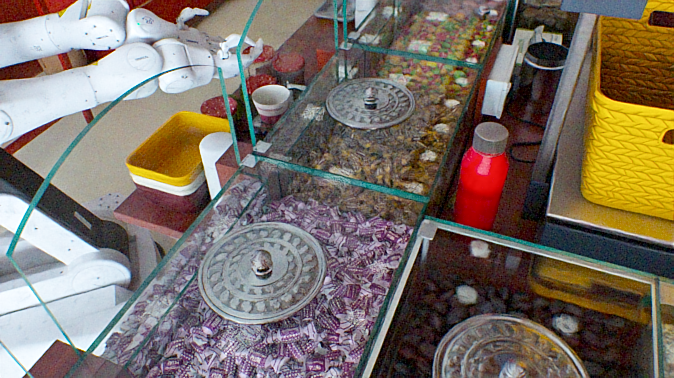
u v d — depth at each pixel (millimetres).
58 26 1049
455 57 1186
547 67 1090
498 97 1057
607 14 555
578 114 891
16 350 1212
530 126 1133
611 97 912
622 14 549
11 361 1219
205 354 648
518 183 999
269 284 636
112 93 1024
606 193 704
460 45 1225
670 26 1230
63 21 1045
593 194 716
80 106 994
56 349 598
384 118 891
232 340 638
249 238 695
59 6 2755
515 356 556
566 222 717
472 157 752
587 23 646
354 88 966
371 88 911
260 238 694
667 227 694
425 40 1247
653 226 696
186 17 1208
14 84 928
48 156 2362
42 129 2280
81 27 1026
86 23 1020
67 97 967
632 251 711
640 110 585
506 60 1098
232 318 604
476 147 741
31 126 952
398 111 905
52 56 2557
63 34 1052
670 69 856
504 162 749
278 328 667
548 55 1165
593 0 552
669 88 871
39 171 2285
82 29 1029
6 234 1484
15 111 911
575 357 556
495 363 551
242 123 1299
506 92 1059
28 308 1308
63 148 2403
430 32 1287
